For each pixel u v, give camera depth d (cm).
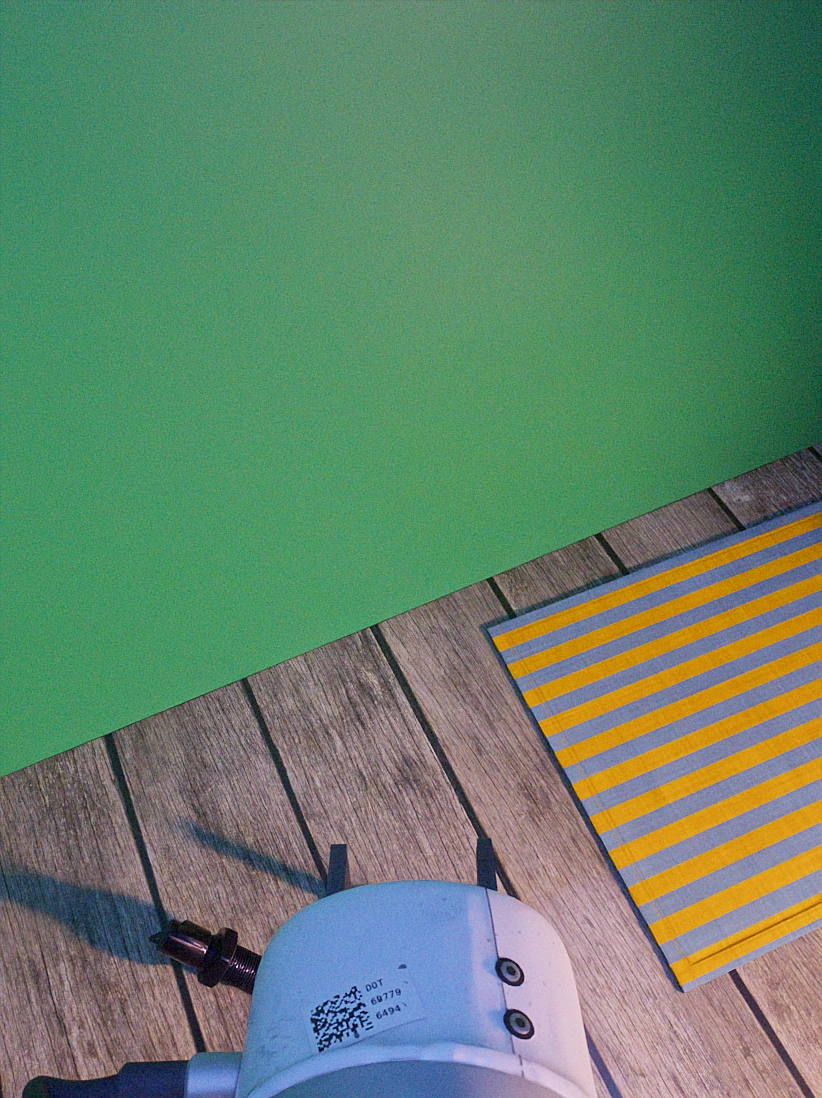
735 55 41.7
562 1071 18.1
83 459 43.1
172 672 59.1
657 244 48.7
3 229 33.6
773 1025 50.0
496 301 46.8
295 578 57.2
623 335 53.1
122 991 52.2
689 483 69.4
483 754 59.5
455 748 59.8
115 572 49.8
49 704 56.1
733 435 66.9
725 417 64.5
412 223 41.0
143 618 53.8
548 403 54.8
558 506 63.9
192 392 42.9
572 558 68.0
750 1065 49.0
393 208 40.0
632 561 67.6
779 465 72.3
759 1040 49.6
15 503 43.3
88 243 35.3
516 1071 16.6
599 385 55.6
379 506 55.3
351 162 37.5
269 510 51.4
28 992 52.3
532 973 20.0
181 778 59.3
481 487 58.3
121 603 51.9
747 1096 48.2
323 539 55.4
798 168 48.9
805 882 53.9
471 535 62.0
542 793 57.9
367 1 33.0
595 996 51.2
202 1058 20.1
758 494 70.8
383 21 33.8
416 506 56.9
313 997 19.3
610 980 51.6
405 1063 16.2
